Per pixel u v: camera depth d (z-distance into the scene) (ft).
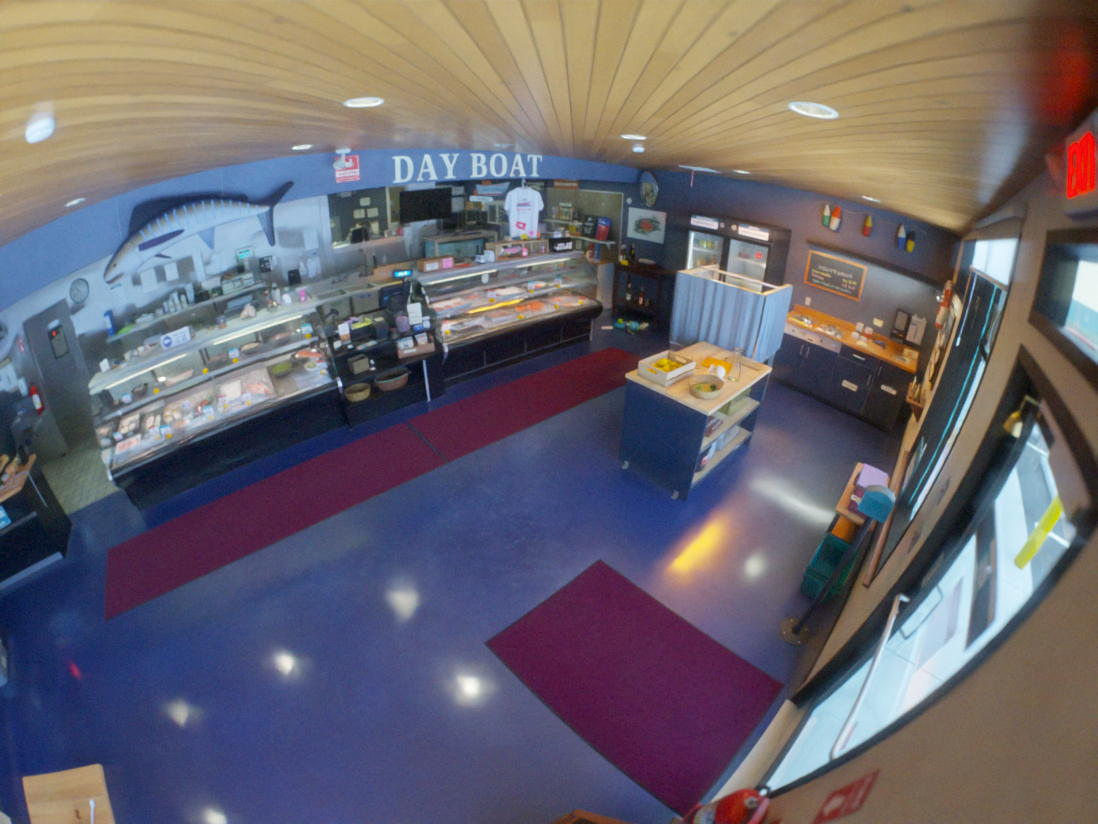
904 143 3.589
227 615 6.952
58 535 6.504
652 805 4.665
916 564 3.843
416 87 4.637
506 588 8.568
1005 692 0.835
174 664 5.500
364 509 10.360
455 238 20.296
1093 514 0.725
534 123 8.151
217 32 1.542
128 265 7.200
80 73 0.859
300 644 6.798
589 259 23.587
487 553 9.389
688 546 9.622
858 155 5.313
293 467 11.592
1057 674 0.540
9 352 7.075
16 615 3.904
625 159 15.584
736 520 10.327
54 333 11.615
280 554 8.725
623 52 3.246
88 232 6.145
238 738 4.710
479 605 8.155
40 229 4.680
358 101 5.175
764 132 5.856
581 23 2.586
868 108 2.966
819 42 1.963
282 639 6.802
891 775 1.296
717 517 10.445
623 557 9.370
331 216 27.042
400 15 2.232
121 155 3.398
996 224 4.108
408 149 12.489
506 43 3.132
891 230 12.450
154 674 5.093
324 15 1.921
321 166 10.795
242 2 1.294
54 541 6.149
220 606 7.098
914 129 2.926
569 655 7.211
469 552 9.386
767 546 9.495
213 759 4.144
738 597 8.261
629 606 8.187
